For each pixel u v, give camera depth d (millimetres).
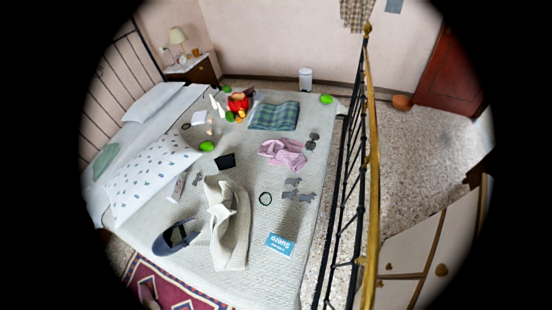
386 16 1432
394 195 1260
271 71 2381
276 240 549
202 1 1762
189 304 888
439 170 1346
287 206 735
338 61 1993
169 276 996
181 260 617
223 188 706
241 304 515
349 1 1372
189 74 1608
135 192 708
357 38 1710
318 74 2216
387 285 574
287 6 1643
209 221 721
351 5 1400
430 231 530
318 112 1120
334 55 1949
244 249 613
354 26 1526
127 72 1265
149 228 706
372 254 277
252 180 831
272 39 2000
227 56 2358
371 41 1684
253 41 2081
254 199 766
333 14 1588
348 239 1102
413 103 1818
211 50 2266
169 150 849
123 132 1207
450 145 1504
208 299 913
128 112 1221
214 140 1036
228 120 1076
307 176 821
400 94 1951
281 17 1757
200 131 1089
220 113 1133
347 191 1325
